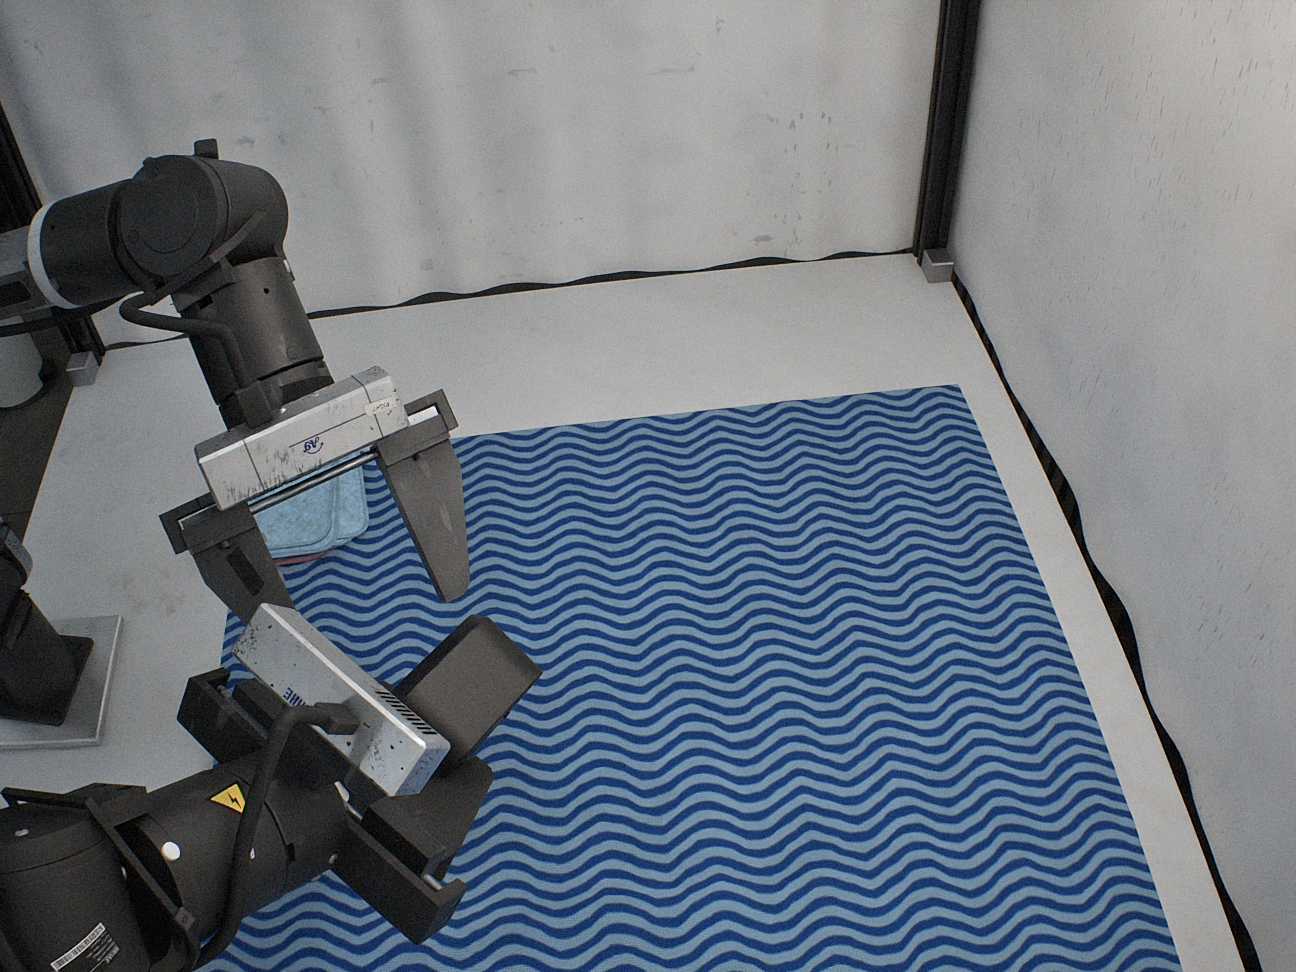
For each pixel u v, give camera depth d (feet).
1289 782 2.049
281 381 1.603
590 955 2.336
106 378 3.772
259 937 2.353
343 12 3.125
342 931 2.363
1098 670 2.776
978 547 3.078
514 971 2.314
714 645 2.901
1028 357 3.343
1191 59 2.156
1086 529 3.065
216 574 1.605
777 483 3.279
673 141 3.596
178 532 1.586
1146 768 2.566
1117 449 2.816
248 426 1.454
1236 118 2.016
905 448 3.352
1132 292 2.655
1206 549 2.390
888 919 2.358
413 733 1.260
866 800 2.570
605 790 2.625
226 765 1.305
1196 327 2.313
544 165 3.617
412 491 1.713
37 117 3.157
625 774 2.652
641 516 3.215
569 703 2.798
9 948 0.907
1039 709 2.707
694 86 3.450
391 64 3.288
